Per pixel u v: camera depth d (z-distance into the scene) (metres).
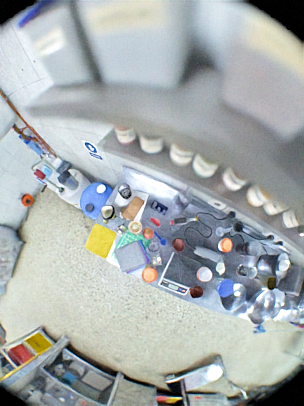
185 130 0.101
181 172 0.405
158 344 1.163
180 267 0.692
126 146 0.456
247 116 0.100
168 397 0.568
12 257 1.452
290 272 0.563
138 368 1.010
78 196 1.368
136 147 0.450
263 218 0.334
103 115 0.129
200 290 0.613
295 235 0.293
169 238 0.788
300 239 0.283
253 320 0.490
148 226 0.821
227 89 0.088
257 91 0.066
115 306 1.392
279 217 0.325
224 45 0.102
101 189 1.248
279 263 0.486
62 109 0.142
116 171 1.051
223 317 1.197
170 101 0.109
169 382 0.750
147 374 0.952
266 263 0.573
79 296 1.450
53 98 0.149
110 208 0.816
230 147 0.089
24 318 1.281
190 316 1.271
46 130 0.904
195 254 0.743
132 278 1.501
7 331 1.100
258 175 0.092
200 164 0.347
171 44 0.063
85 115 0.140
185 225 0.803
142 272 0.687
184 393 0.631
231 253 0.716
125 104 0.112
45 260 1.631
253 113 0.090
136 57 0.086
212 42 0.108
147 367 1.012
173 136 0.115
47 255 1.655
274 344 0.734
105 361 1.069
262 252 0.683
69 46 0.081
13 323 1.207
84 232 1.727
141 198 0.880
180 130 0.104
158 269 0.736
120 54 0.086
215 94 0.114
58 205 1.893
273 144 0.086
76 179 1.345
